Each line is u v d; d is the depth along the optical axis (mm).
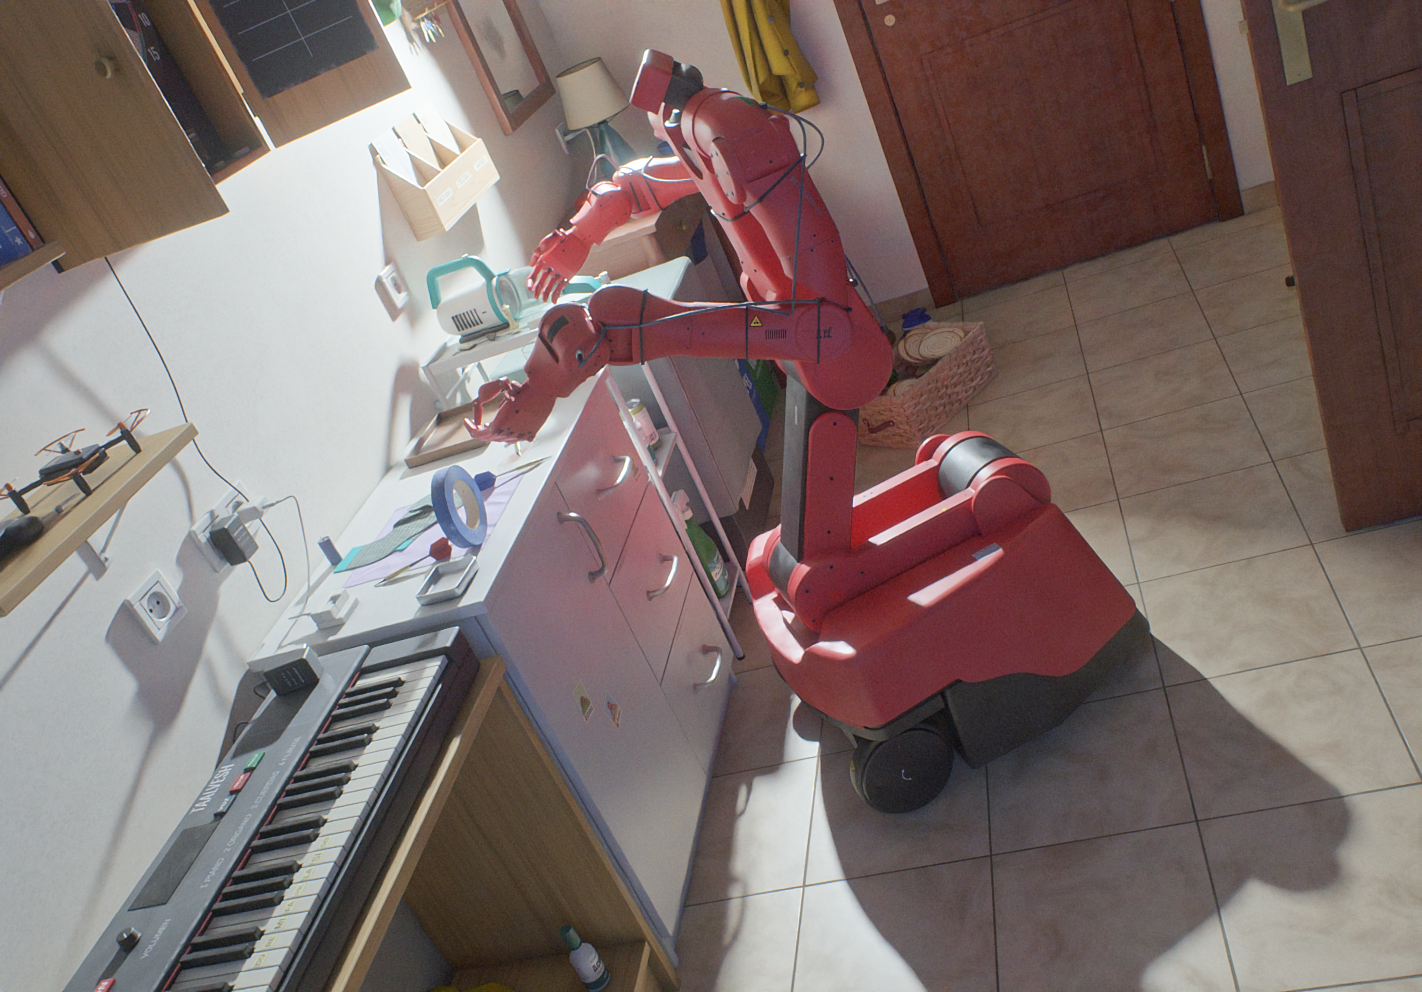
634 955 2047
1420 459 2362
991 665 2175
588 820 2014
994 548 2196
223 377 2061
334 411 2328
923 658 2130
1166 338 3435
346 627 1902
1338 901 1800
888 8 3776
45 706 1581
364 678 1762
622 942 2077
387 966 2066
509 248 3237
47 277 1764
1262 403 2979
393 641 1880
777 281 2010
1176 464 2898
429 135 2939
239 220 2208
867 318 2064
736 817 2438
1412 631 2185
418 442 2451
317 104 2193
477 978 2139
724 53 3908
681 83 1893
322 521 2209
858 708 2130
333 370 2359
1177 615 2453
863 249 4165
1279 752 2070
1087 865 2022
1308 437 2792
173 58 2133
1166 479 2862
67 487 1601
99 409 1792
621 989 1995
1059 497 2966
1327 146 2104
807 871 2245
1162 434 3030
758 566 2476
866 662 2089
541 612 1991
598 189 2554
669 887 2172
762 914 2198
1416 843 1831
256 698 1940
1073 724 2306
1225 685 2245
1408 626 2199
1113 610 2294
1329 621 2282
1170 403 3137
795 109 3884
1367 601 2289
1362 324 2248
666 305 1822
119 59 1532
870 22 3803
